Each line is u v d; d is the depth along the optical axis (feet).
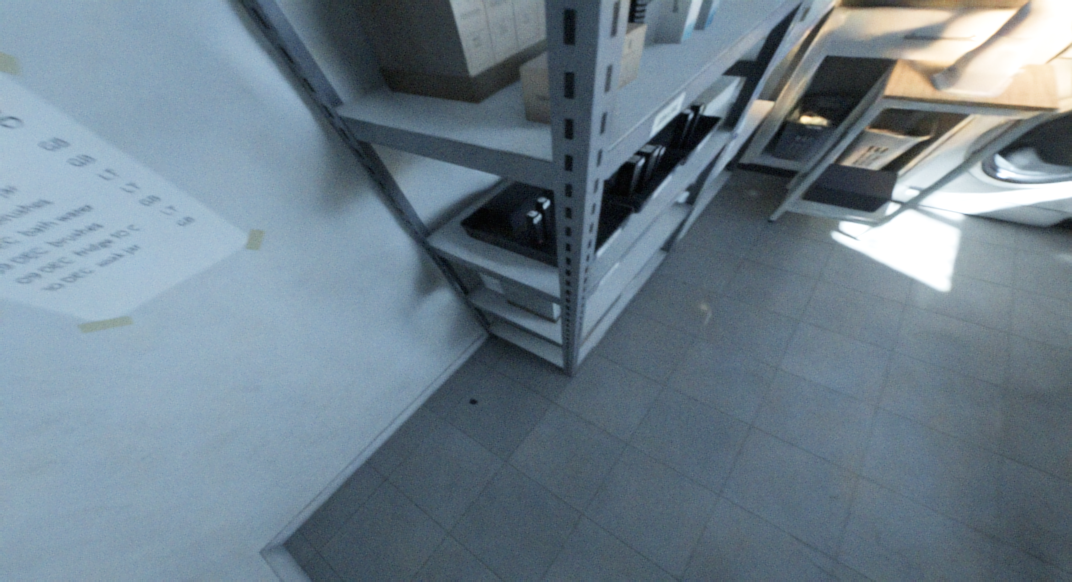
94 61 0.967
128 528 1.936
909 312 4.171
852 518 3.015
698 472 3.376
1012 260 4.454
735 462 3.392
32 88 0.915
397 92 1.527
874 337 4.026
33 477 1.430
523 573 3.048
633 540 3.102
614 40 0.685
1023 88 3.188
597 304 3.186
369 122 1.368
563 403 3.975
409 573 3.146
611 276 3.380
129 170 1.138
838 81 5.692
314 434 2.824
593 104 0.766
